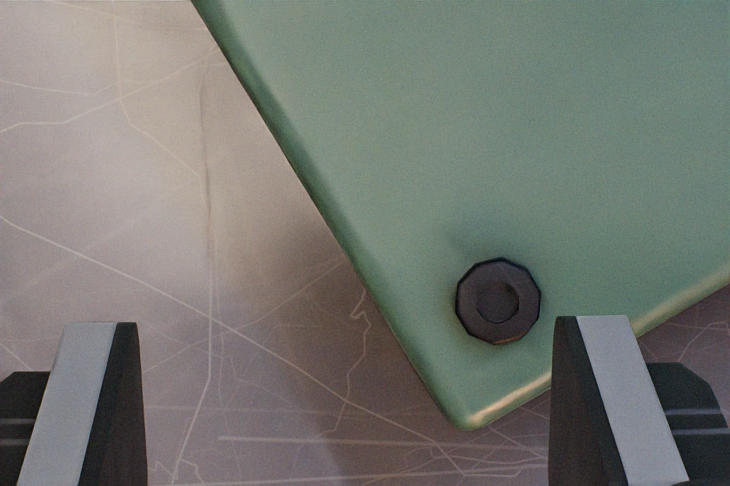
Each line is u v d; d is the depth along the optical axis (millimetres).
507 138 251
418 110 251
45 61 282
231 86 281
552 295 252
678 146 250
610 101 250
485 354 253
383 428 284
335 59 251
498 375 253
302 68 251
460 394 253
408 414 284
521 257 252
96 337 173
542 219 251
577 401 165
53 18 282
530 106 250
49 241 284
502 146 251
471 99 250
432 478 284
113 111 282
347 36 250
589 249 251
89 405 160
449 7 250
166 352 285
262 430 285
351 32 250
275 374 284
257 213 283
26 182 284
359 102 251
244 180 282
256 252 283
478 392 253
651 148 250
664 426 156
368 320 283
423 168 251
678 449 160
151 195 283
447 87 250
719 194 250
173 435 285
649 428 155
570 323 176
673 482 147
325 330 283
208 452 285
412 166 251
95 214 284
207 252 283
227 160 282
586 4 249
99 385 163
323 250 283
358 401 284
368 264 253
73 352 170
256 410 285
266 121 254
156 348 285
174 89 282
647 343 282
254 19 251
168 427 285
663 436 154
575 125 250
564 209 251
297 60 251
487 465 284
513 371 253
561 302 252
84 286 284
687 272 251
